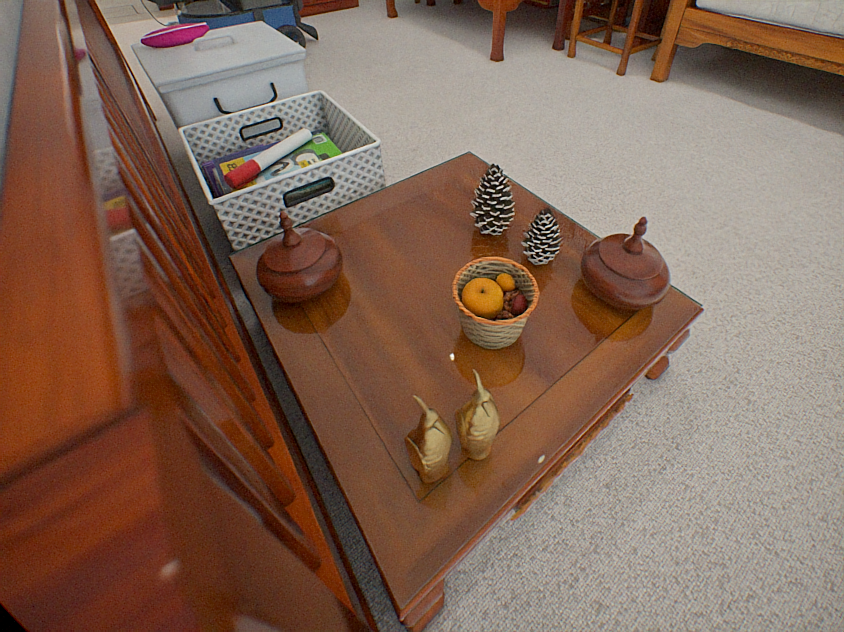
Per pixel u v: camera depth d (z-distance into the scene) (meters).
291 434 0.643
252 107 1.137
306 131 1.042
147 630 0.069
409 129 1.546
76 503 0.081
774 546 0.596
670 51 1.775
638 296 0.626
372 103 1.719
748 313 0.903
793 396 0.762
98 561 0.074
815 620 0.536
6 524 0.078
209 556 0.090
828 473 0.667
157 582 0.072
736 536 0.605
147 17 2.760
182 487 0.094
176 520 0.083
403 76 1.937
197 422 0.183
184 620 0.071
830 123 1.563
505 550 0.593
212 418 0.267
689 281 0.974
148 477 0.084
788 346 0.841
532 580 0.568
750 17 1.515
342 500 0.641
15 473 0.090
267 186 0.849
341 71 1.993
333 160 0.906
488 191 0.774
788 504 0.635
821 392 0.768
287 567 0.155
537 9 2.841
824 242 1.071
